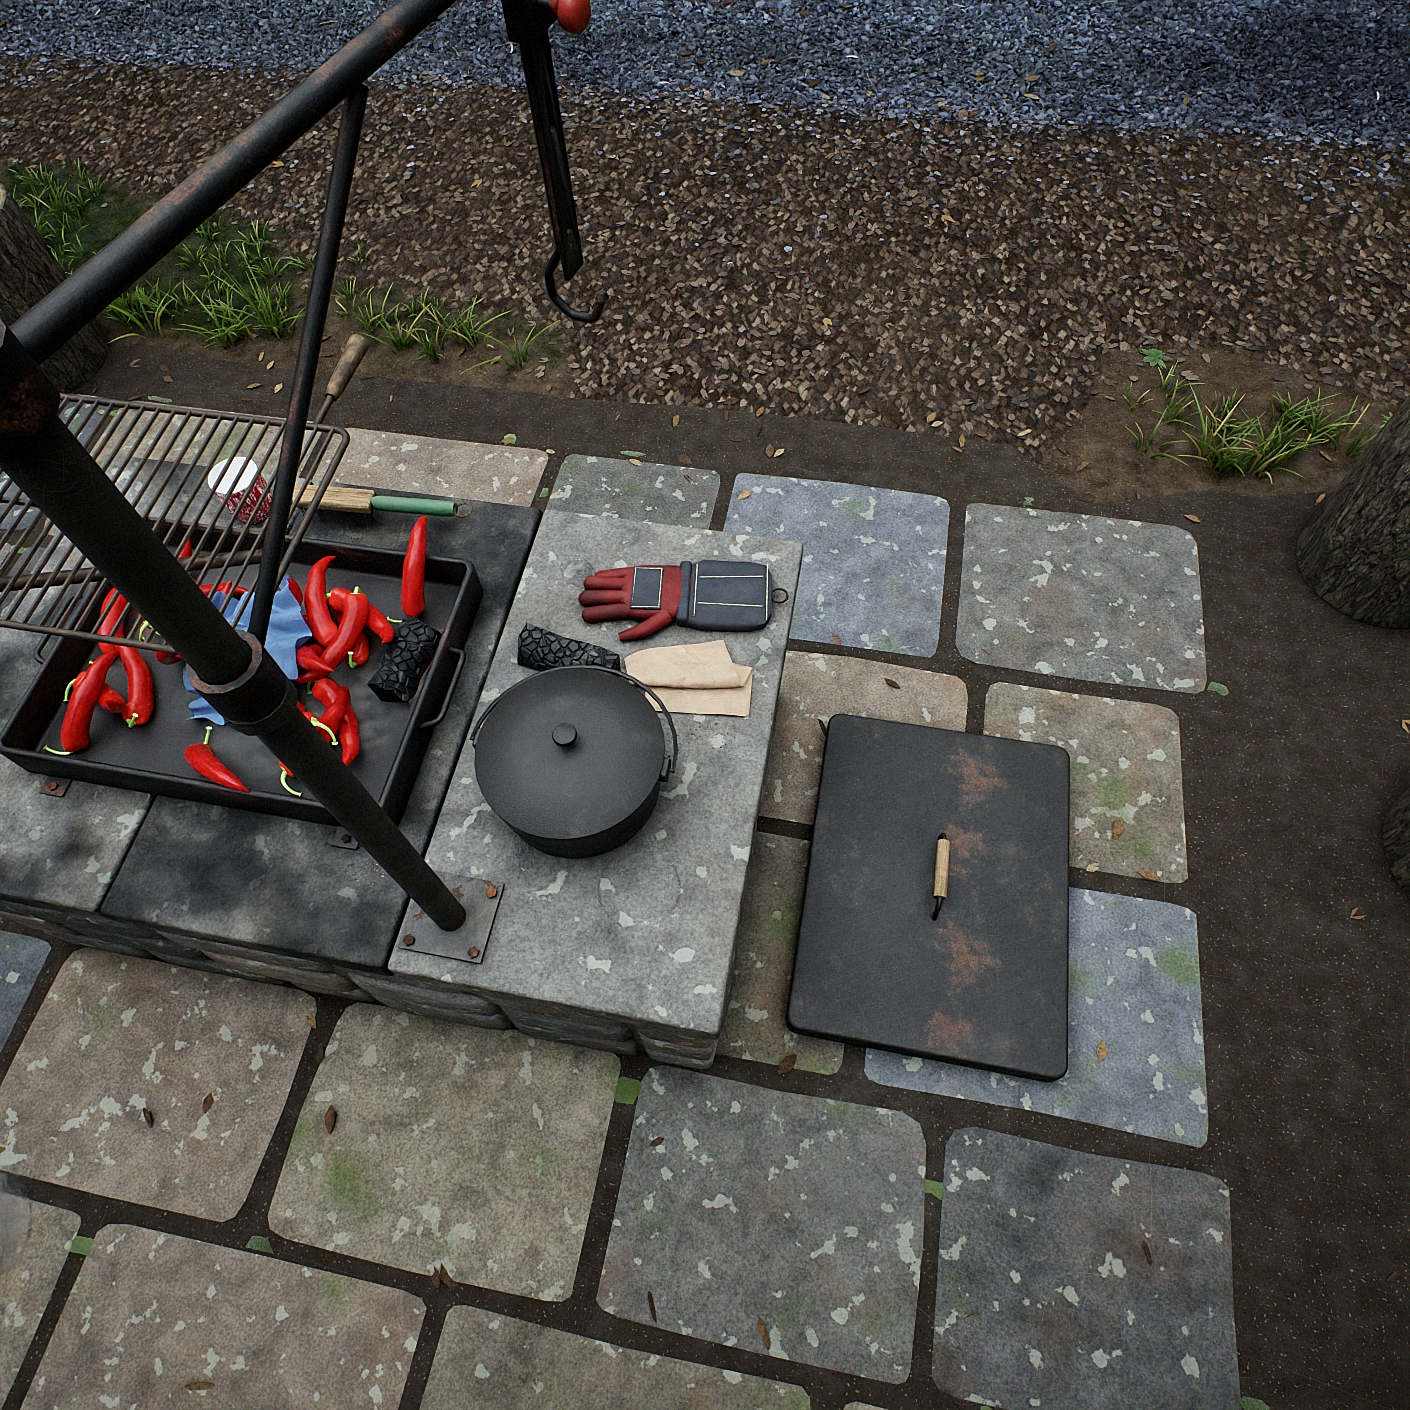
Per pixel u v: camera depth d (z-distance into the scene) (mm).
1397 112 2990
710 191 2938
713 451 2413
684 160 3022
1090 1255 1535
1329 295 2599
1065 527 2249
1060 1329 1489
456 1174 1631
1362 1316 1482
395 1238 1588
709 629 1549
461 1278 1556
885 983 1713
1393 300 2580
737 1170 1616
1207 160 2907
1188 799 1907
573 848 1312
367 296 2752
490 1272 1558
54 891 1385
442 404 2535
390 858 1076
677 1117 1661
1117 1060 1675
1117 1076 1663
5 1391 1507
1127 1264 1527
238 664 729
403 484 2401
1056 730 1992
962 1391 1456
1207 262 2684
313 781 890
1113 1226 1553
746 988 1762
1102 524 2248
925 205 2861
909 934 1753
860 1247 1554
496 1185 1620
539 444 2450
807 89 3183
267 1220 1610
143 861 1402
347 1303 1546
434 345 2650
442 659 1475
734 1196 1597
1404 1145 1593
